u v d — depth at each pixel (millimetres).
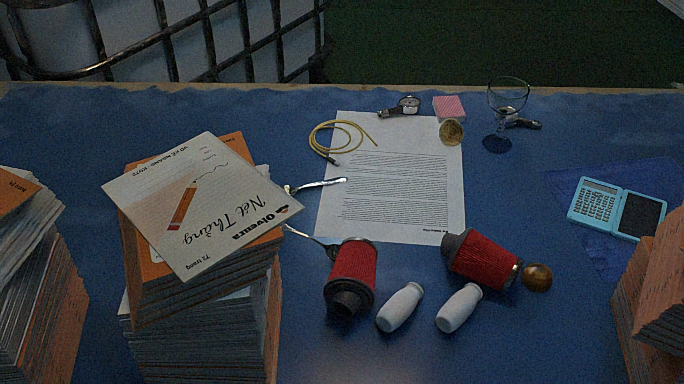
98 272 1163
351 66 3095
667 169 1374
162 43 1893
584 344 1048
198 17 1918
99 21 1686
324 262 1181
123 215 867
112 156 1409
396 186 1335
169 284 722
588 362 1023
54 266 963
